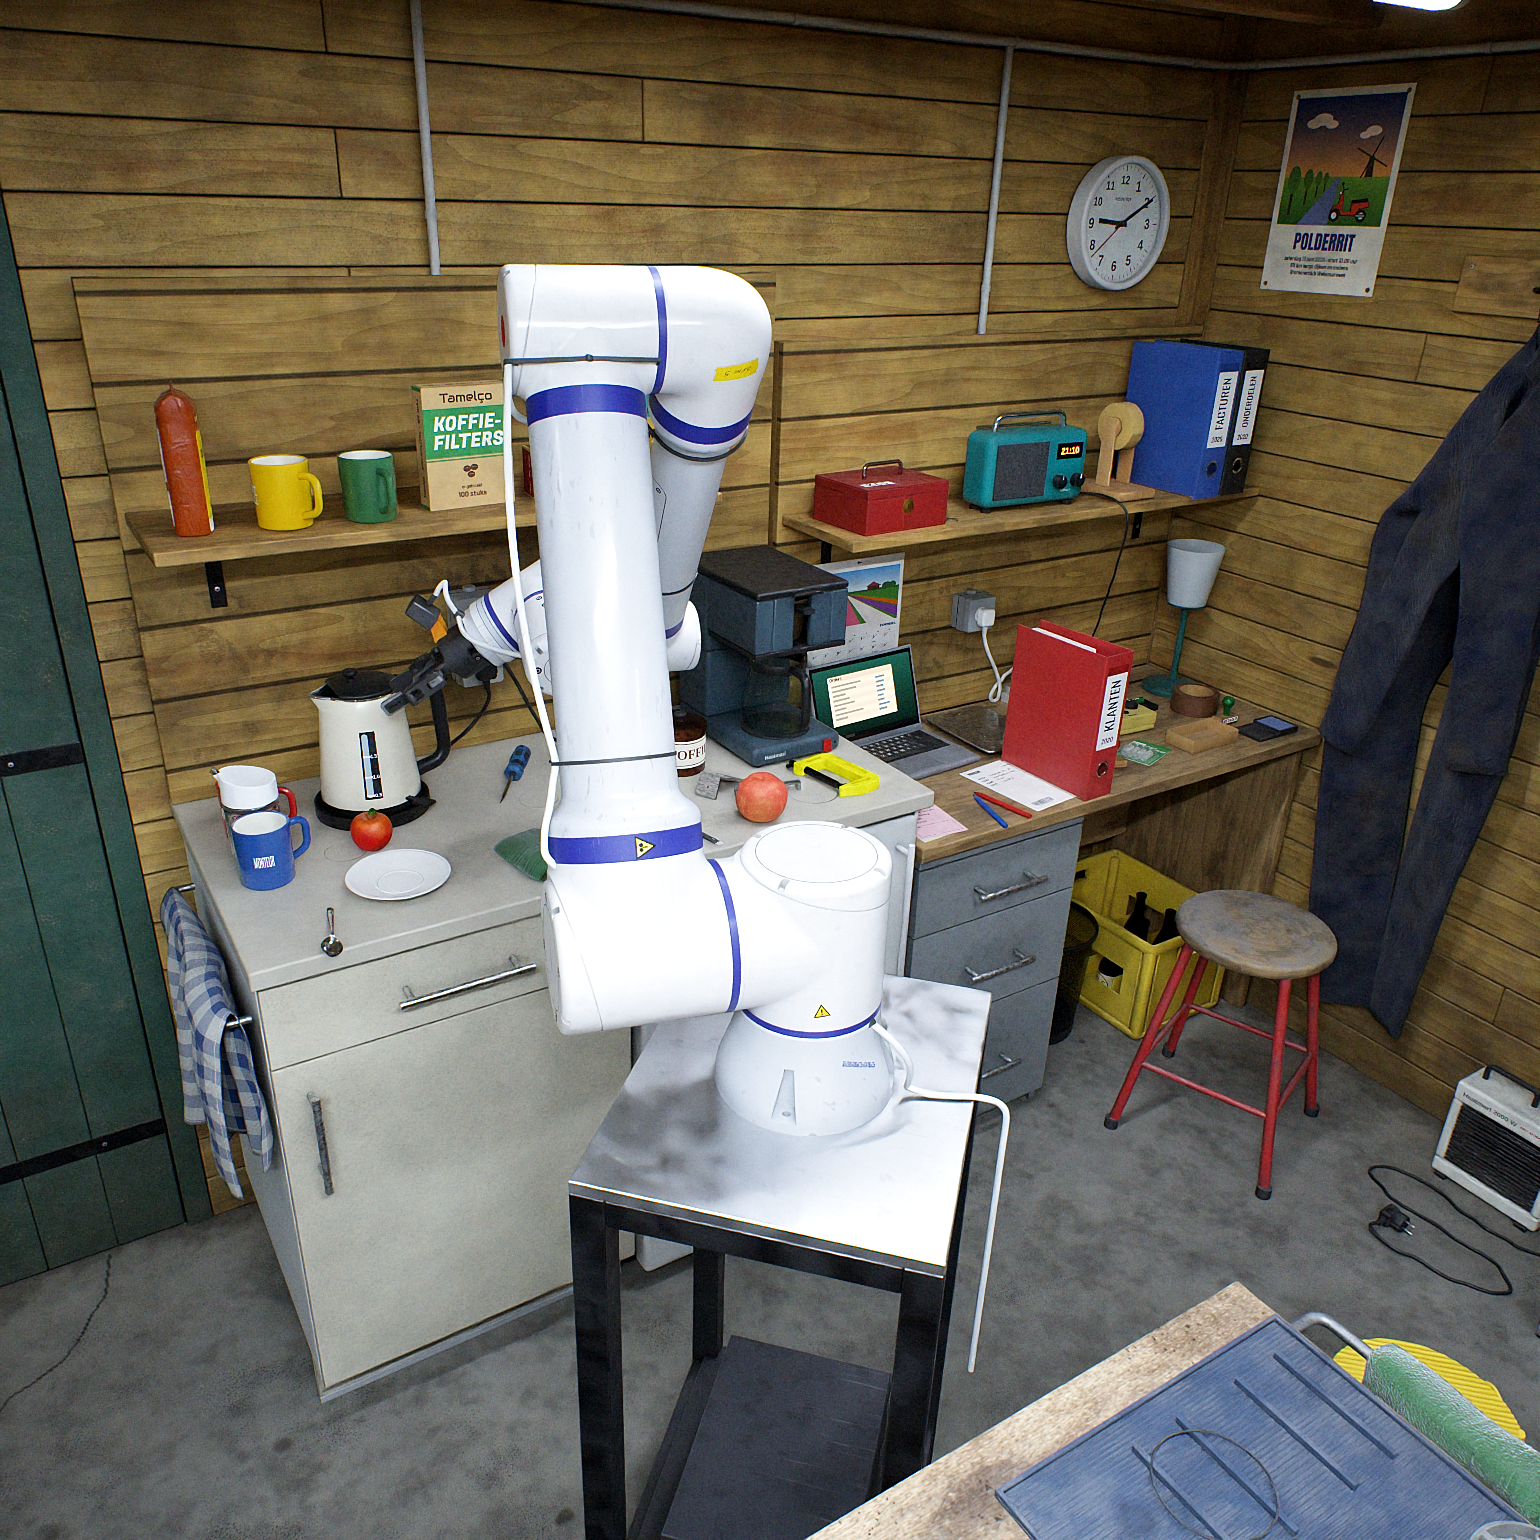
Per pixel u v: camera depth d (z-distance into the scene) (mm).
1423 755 2651
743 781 2030
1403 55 2374
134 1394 2083
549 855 1219
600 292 1178
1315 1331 2264
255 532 1763
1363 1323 2283
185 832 1968
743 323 1220
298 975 1660
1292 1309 2308
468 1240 2028
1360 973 2848
